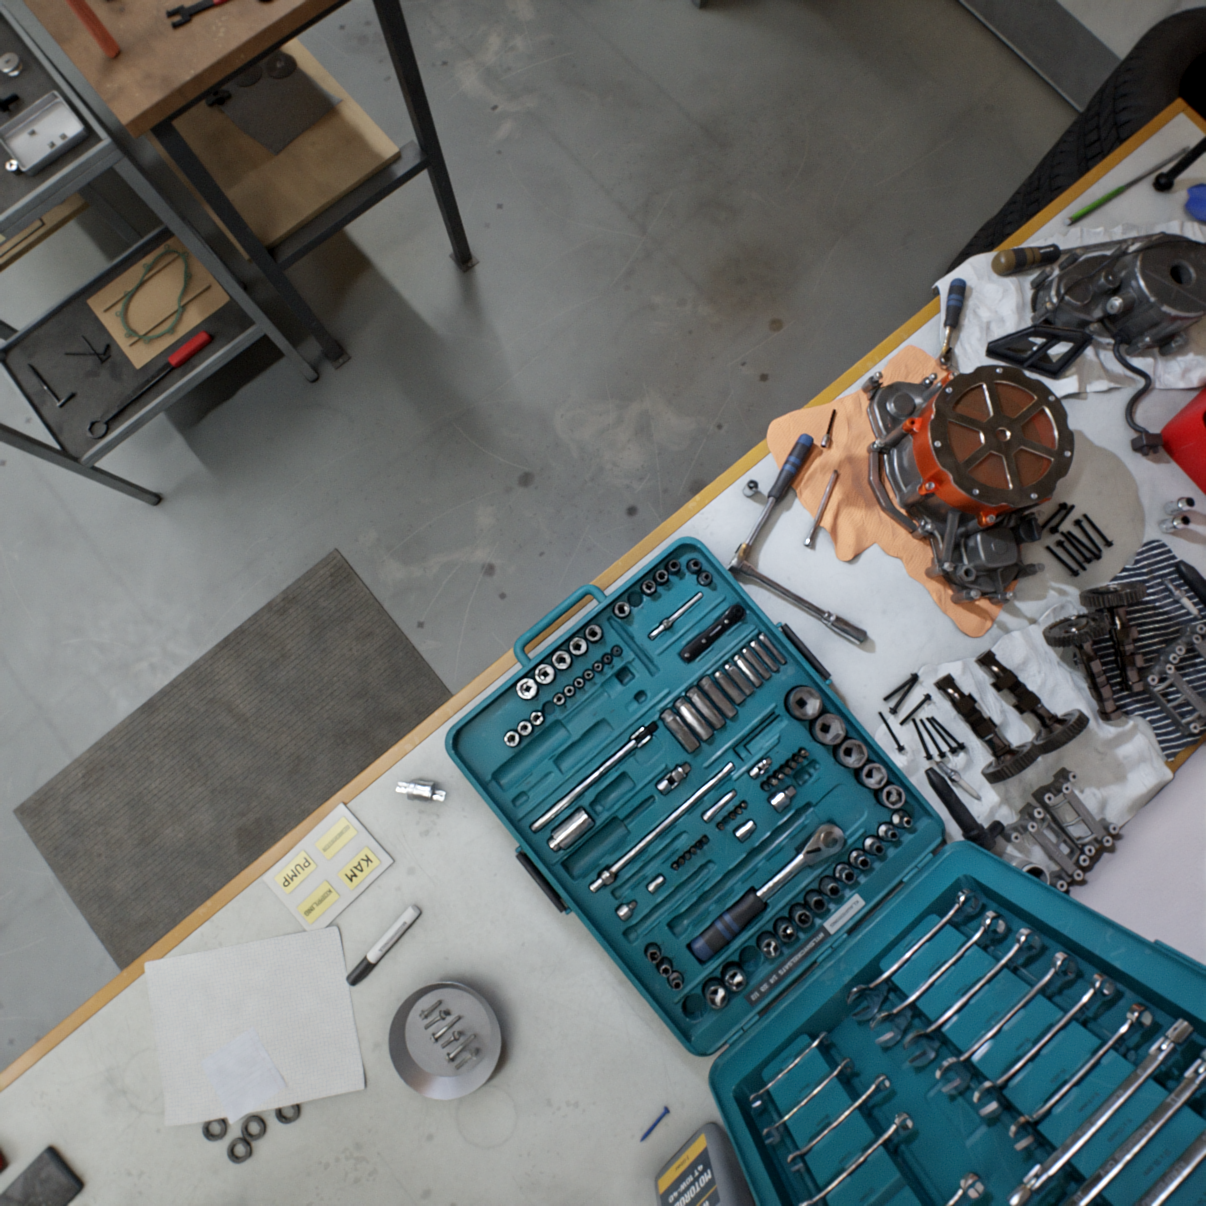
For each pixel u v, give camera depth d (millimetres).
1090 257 958
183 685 1791
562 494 1876
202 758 1765
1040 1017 596
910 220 2006
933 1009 676
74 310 1628
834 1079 684
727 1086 761
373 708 1786
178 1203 813
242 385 1918
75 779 1754
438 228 1991
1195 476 947
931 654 918
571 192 2011
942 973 704
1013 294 982
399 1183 820
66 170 1048
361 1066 838
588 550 1854
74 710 1784
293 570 1842
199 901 1713
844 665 916
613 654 897
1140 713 906
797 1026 766
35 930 1702
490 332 1944
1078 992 616
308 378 1891
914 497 888
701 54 2086
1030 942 693
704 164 2028
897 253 1989
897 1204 545
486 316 1951
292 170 1519
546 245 1985
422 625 1823
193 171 1200
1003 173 2033
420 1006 838
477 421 1905
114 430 1584
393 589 1836
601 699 879
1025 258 970
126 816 1741
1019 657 911
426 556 1849
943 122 2057
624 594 897
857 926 868
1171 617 917
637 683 881
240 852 1732
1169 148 1037
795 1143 680
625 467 1889
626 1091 837
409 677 1798
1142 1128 473
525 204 2004
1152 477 957
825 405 968
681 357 1936
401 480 1880
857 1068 708
